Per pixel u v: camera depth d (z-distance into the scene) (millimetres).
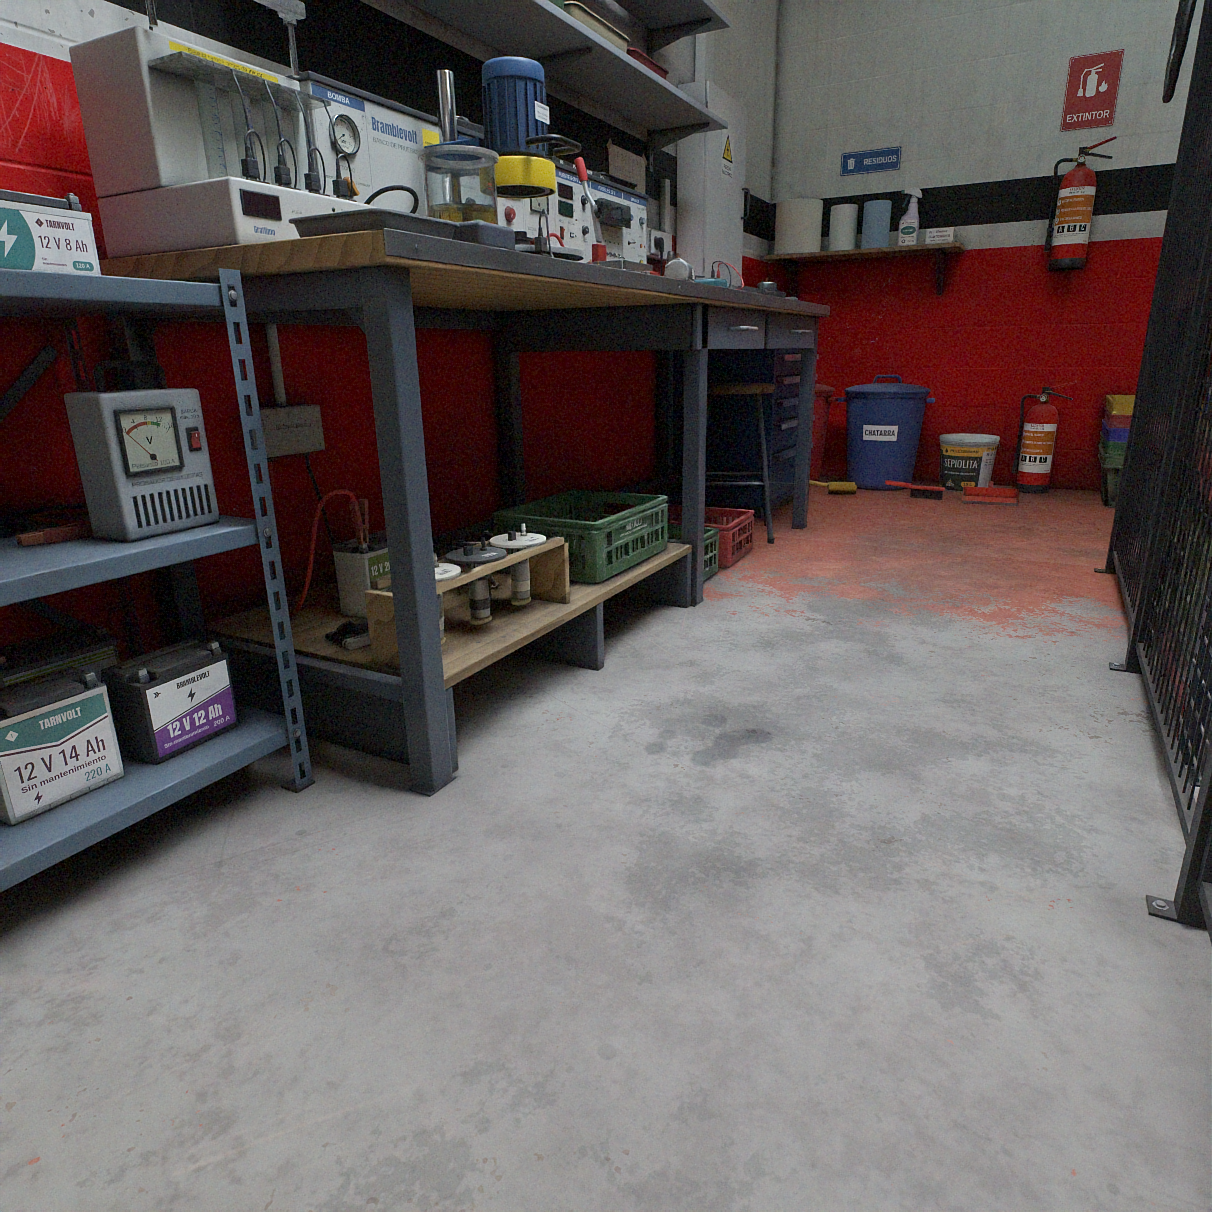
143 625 1540
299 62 1683
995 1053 826
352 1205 687
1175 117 3488
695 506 2210
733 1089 790
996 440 3938
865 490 4121
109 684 1183
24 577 936
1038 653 1901
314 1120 764
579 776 1378
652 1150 731
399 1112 771
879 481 4092
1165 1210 674
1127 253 3694
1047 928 1003
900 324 4223
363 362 1944
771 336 2577
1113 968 937
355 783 1366
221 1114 772
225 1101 785
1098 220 3711
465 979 934
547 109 1585
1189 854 993
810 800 1295
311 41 1702
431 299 1773
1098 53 3549
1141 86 3513
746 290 2364
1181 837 1184
